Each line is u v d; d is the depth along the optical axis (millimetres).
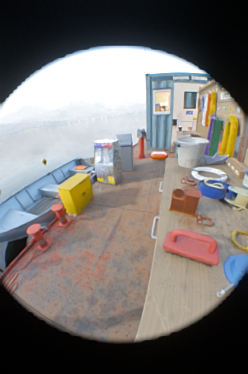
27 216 2428
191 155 833
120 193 2336
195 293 270
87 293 1012
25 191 3208
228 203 530
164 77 3397
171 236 353
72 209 1860
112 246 1407
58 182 4188
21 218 2388
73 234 1602
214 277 292
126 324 800
